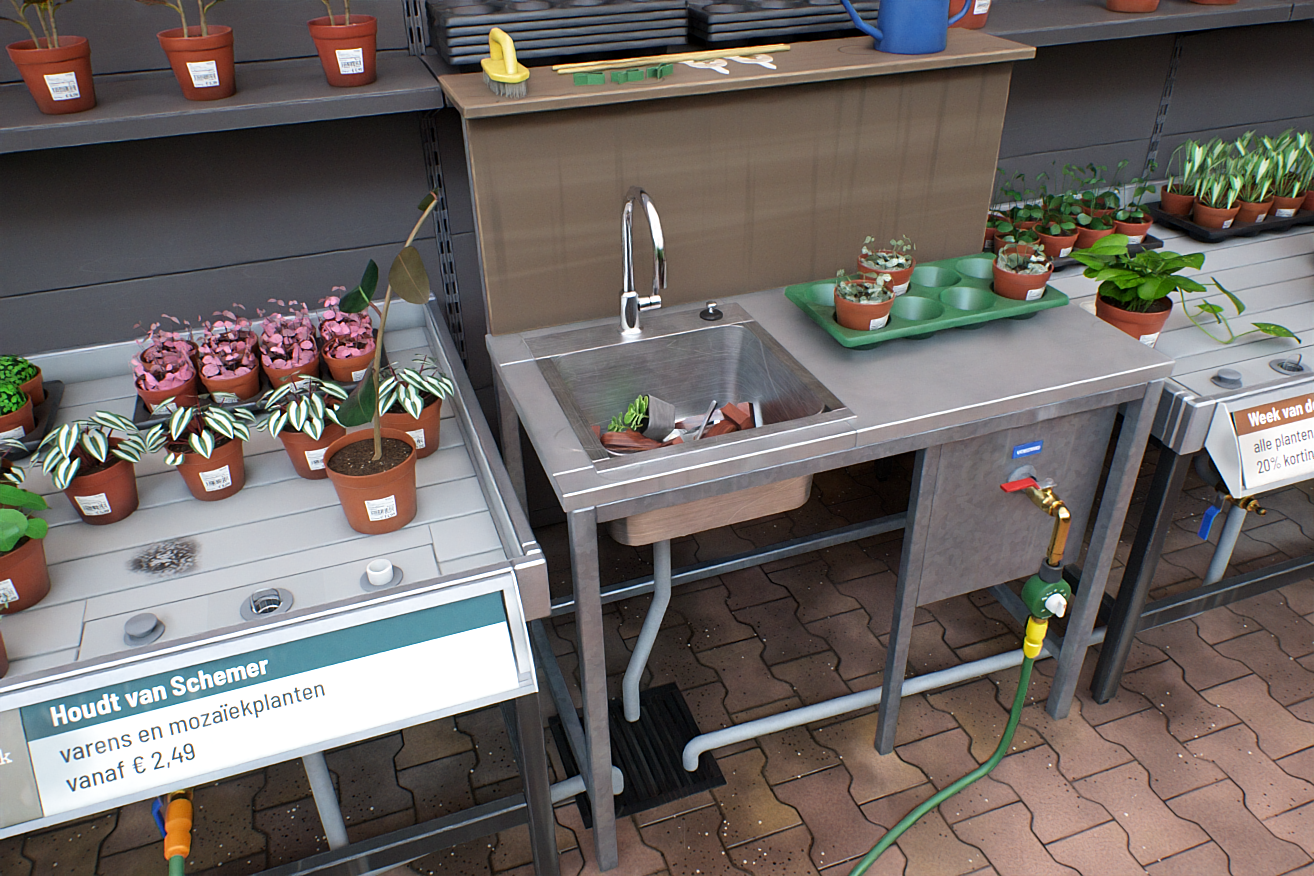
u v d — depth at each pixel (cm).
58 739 118.8
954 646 229.2
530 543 140.0
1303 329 206.6
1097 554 186.6
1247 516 269.0
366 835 189.3
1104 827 187.5
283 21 188.3
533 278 175.3
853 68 171.2
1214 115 278.6
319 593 141.4
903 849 184.4
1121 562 253.6
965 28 210.4
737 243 185.9
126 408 188.1
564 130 164.0
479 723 212.4
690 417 179.0
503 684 133.9
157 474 169.4
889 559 256.5
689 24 197.4
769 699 216.5
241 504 160.5
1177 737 205.4
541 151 164.4
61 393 186.4
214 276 207.3
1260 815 189.1
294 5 187.6
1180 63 265.5
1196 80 270.2
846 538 239.6
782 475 148.2
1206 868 179.8
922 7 174.4
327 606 129.3
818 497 280.6
